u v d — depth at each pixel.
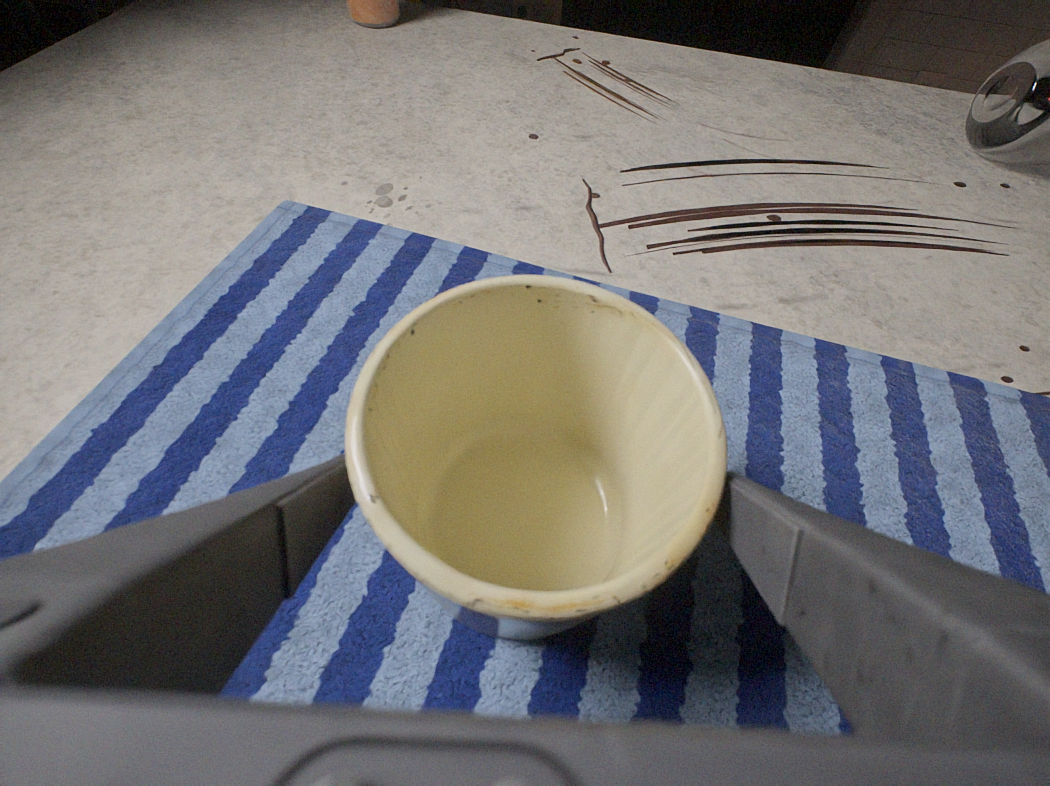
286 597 0.088
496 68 0.433
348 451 0.105
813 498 0.210
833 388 0.244
